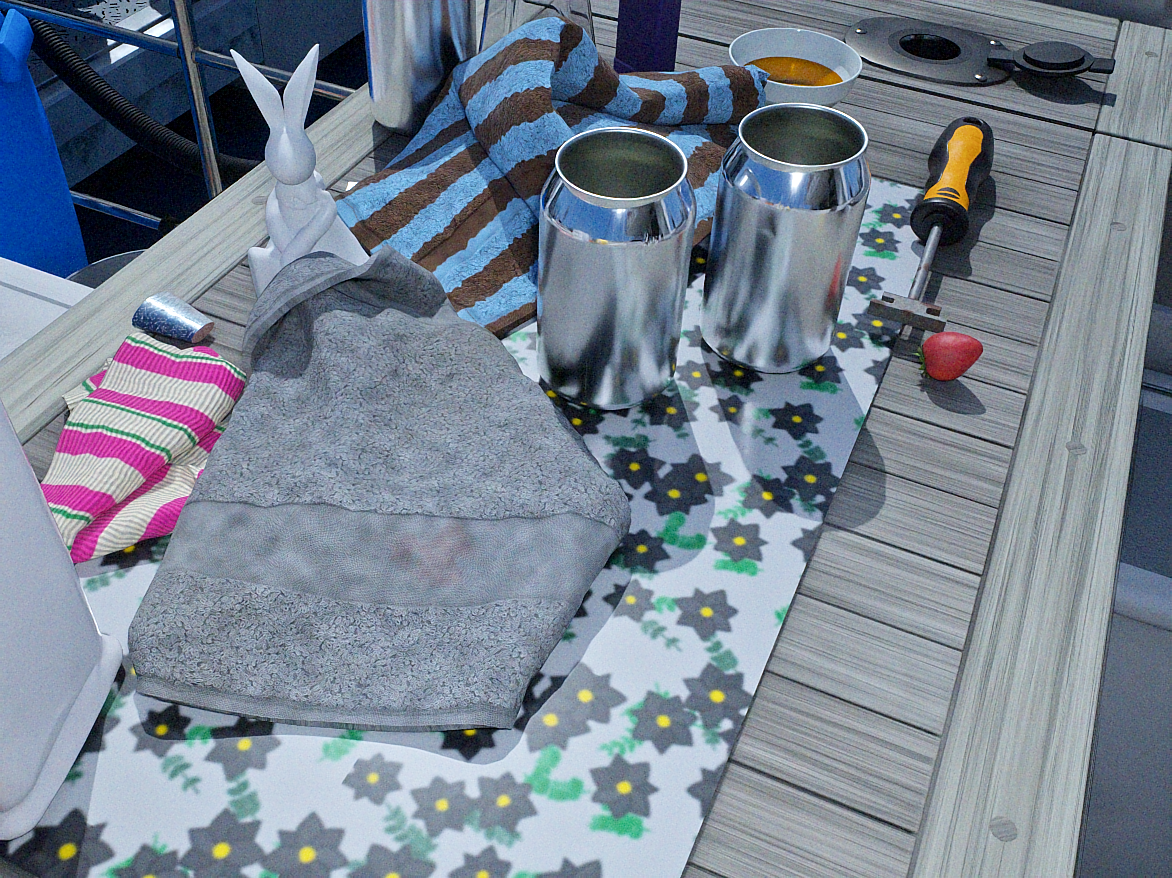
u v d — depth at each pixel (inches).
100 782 15.30
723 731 16.33
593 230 18.26
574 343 19.84
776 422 21.11
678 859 14.91
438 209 24.35
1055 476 20.58
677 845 15.05
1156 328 43.89
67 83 64.71
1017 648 17.77
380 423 18.99
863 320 23.49
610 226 18.19
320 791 15.36
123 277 23.48
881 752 16.32
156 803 15.12
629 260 18.50
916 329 23.54
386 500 17.80
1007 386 22.36
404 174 25.04
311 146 21.28
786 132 21.10
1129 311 24.34
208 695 15.88
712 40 32.95
